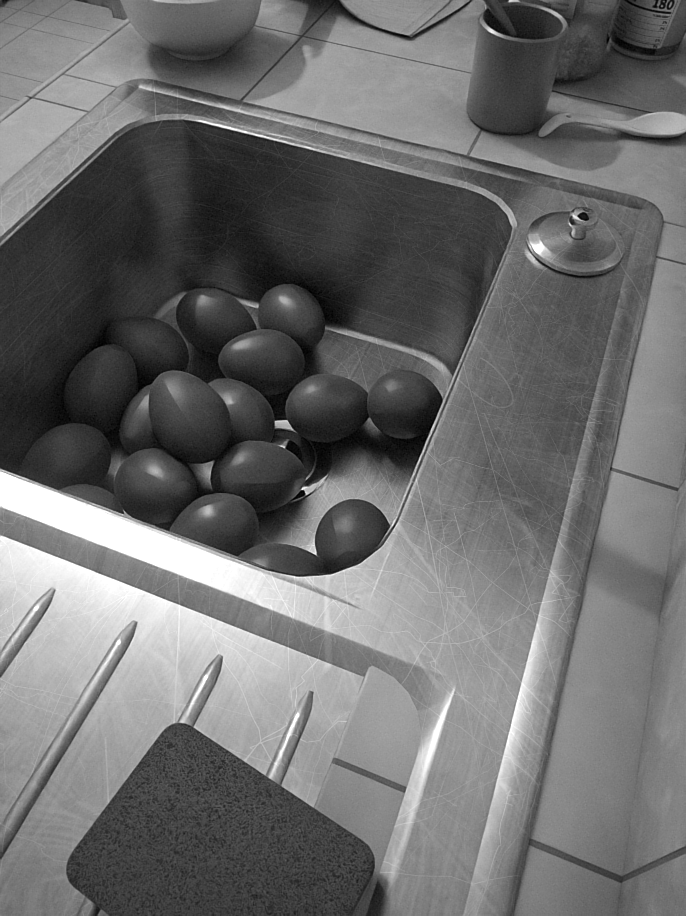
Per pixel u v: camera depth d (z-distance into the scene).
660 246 0.563
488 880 0.302
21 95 2.361
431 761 0.331
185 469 0.574
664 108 0.686
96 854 0.278
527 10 0.627
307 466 0.648
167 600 0.380
